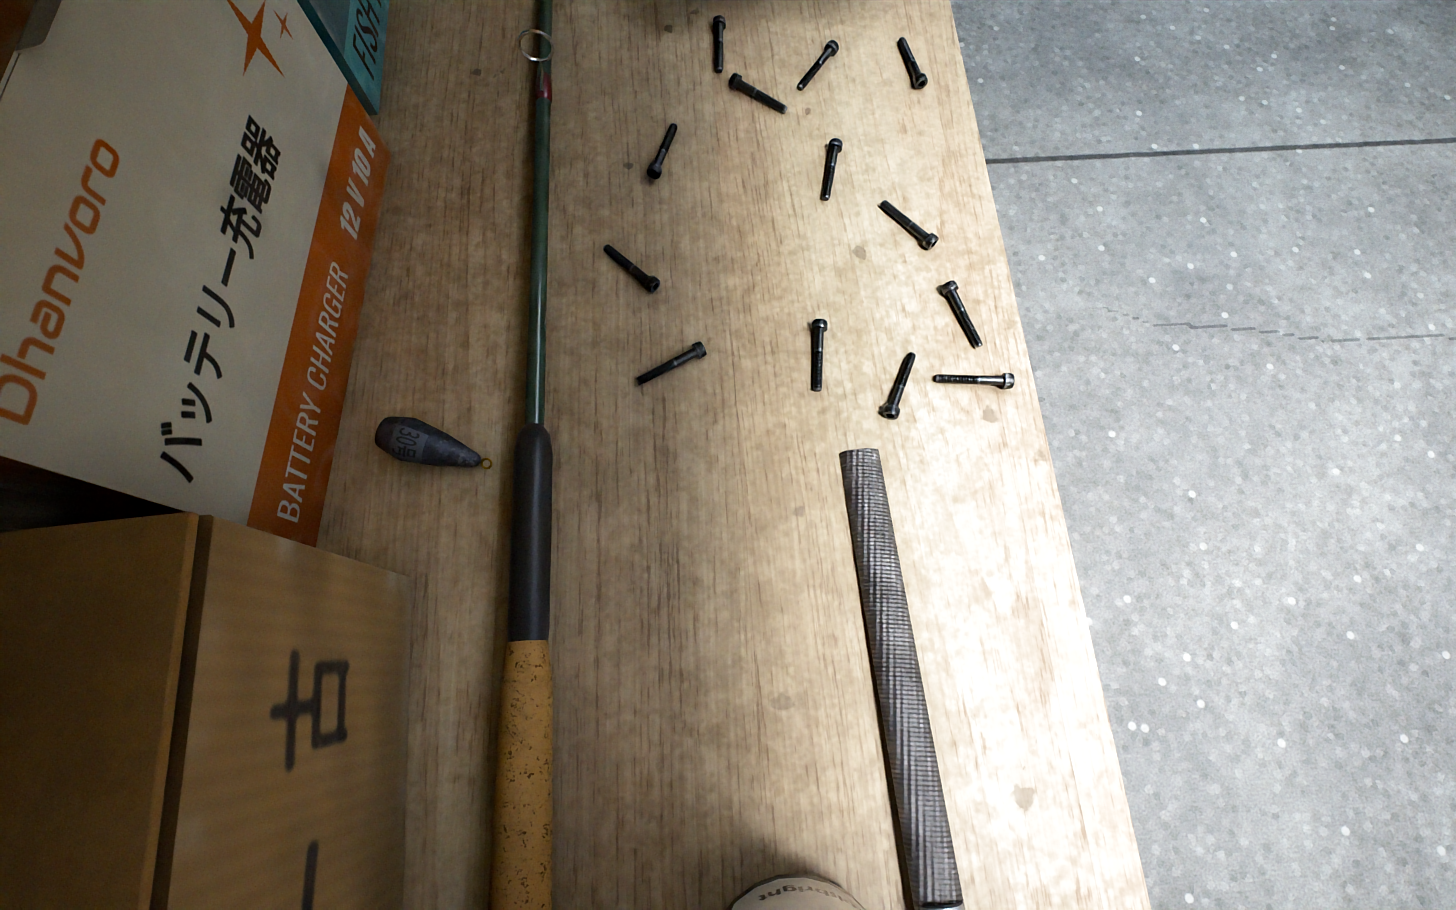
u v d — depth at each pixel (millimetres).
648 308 383
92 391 218
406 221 400
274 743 219
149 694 179
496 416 362
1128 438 573
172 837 176
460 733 314
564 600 333
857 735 314
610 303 384
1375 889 471
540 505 327
